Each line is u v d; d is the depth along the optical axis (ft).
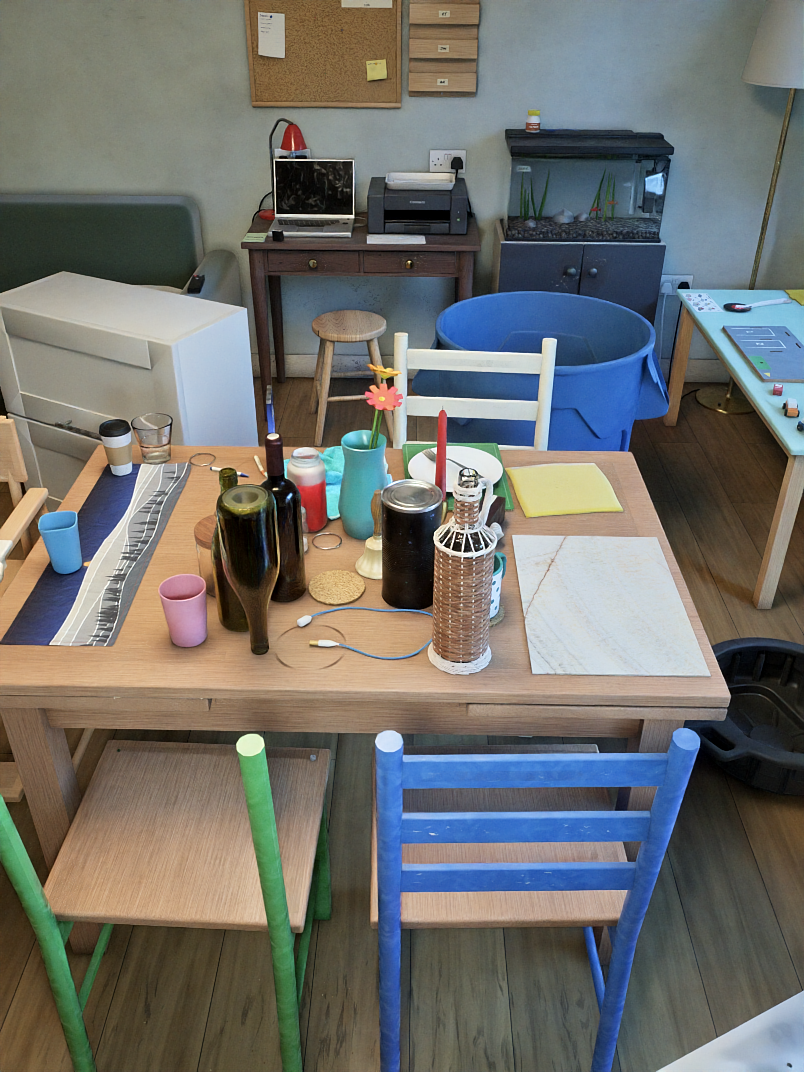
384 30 11.627
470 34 11.644
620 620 5.134
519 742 7.753
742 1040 3.056
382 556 5.175
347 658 4.869
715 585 9.650
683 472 11.691
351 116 12.202
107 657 4.866
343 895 6.506
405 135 12.314
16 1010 5.799
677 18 11.531
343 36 11.671
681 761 3.717
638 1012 5.808
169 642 4.972
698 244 13.000
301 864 4.961
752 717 8.010
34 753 5.128
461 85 11.825
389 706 4.985
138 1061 5.540
